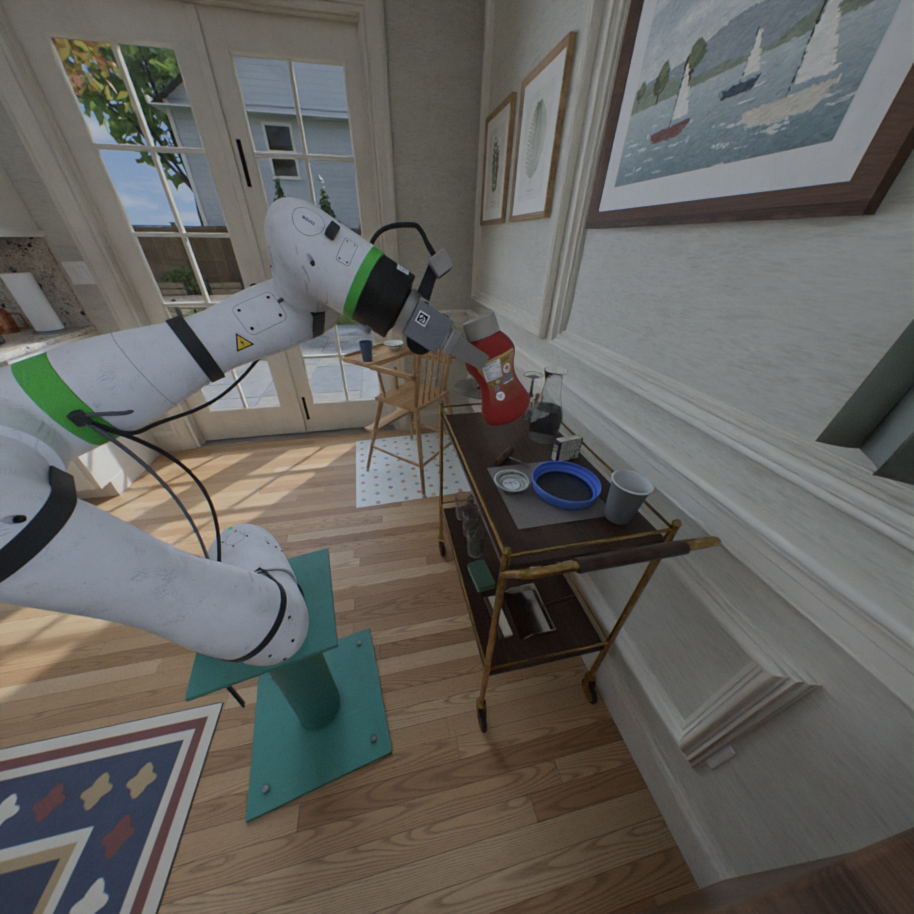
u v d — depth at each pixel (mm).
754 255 579
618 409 957
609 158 874
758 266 575
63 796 937
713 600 700
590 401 1019
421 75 1677
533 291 1396
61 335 1759
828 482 500
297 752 1018
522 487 877
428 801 940
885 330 438
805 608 553
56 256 1773
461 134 1832
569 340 1136
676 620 827
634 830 897
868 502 460
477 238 2004
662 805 917
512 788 964
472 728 1082
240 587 474
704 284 672
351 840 878
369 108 1705
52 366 380
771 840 651
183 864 841
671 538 729
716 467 685
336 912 783
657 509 851
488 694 1163
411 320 454
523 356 1492
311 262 409
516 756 1024
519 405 544
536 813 922
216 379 497
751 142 555
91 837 874
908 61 391
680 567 773
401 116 1745
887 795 481
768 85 524
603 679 1140
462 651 1284
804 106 485
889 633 443
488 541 1373
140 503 1980
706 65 613
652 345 815
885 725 476
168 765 995
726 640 702
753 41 538
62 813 910
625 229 863
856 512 463
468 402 2551
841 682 520
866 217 445
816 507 529
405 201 1945
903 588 445
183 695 1152
